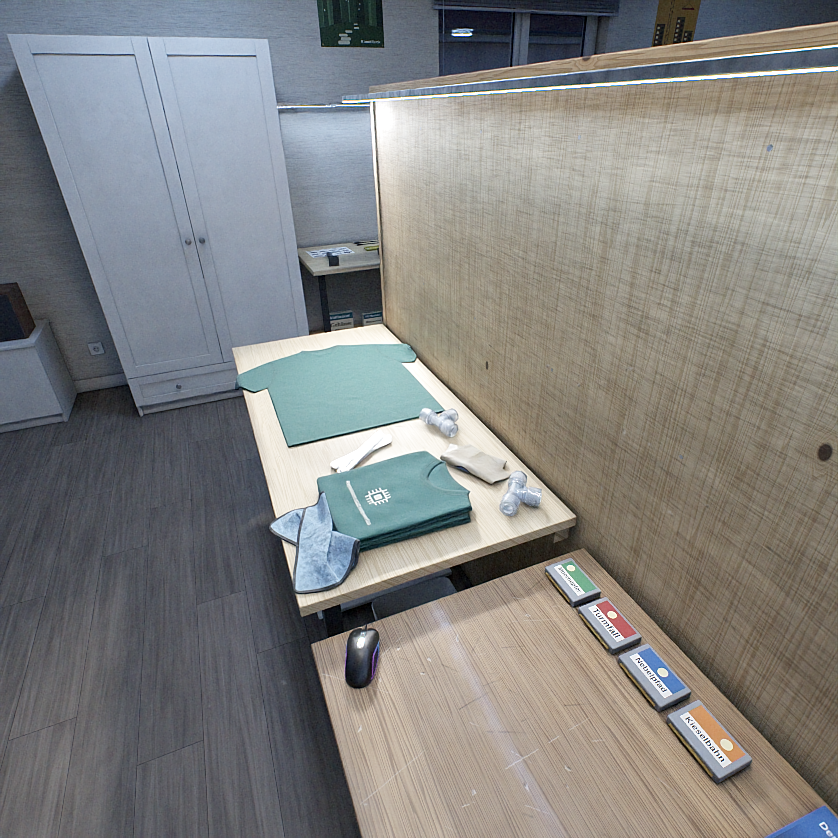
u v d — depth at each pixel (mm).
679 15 4082
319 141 3532
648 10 3972
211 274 3119
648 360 974
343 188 3732
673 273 880
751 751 873
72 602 2096
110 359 3671
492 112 1272
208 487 2722
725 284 795
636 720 921
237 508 2573
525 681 987
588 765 860
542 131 1115
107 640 1941
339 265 3348
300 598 1092
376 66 3453
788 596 810
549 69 1047
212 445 3066
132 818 1448
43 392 3193
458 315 1701
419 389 1881
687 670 1000
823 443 711
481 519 1289
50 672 1834
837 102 612
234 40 2646
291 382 1952
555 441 1327
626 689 970
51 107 2506
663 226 878
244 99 2784
